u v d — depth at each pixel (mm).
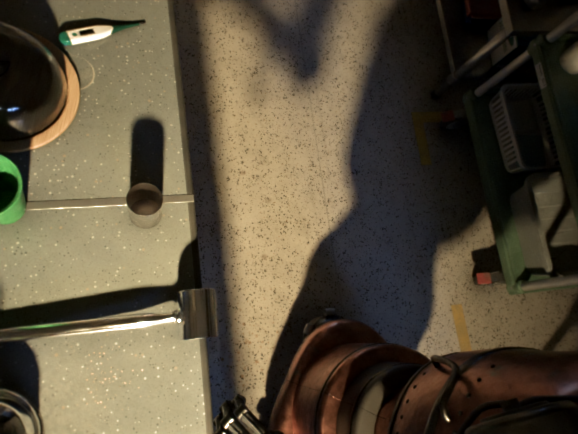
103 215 703
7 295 646
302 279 1714
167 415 662
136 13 797
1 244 659
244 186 1741
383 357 1203
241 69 1855
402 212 1897
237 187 1732
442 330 1817
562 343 1947
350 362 1178
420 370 866
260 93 1853
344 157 1886
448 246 1916
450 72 2137
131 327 652
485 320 1878
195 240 731
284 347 1637
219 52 1847
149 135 752
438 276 1870
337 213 1818
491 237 1982
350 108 1950
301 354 1405
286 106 1871
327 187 1833
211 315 662
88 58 756
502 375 668
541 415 376
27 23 743
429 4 2199
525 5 1640
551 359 660
